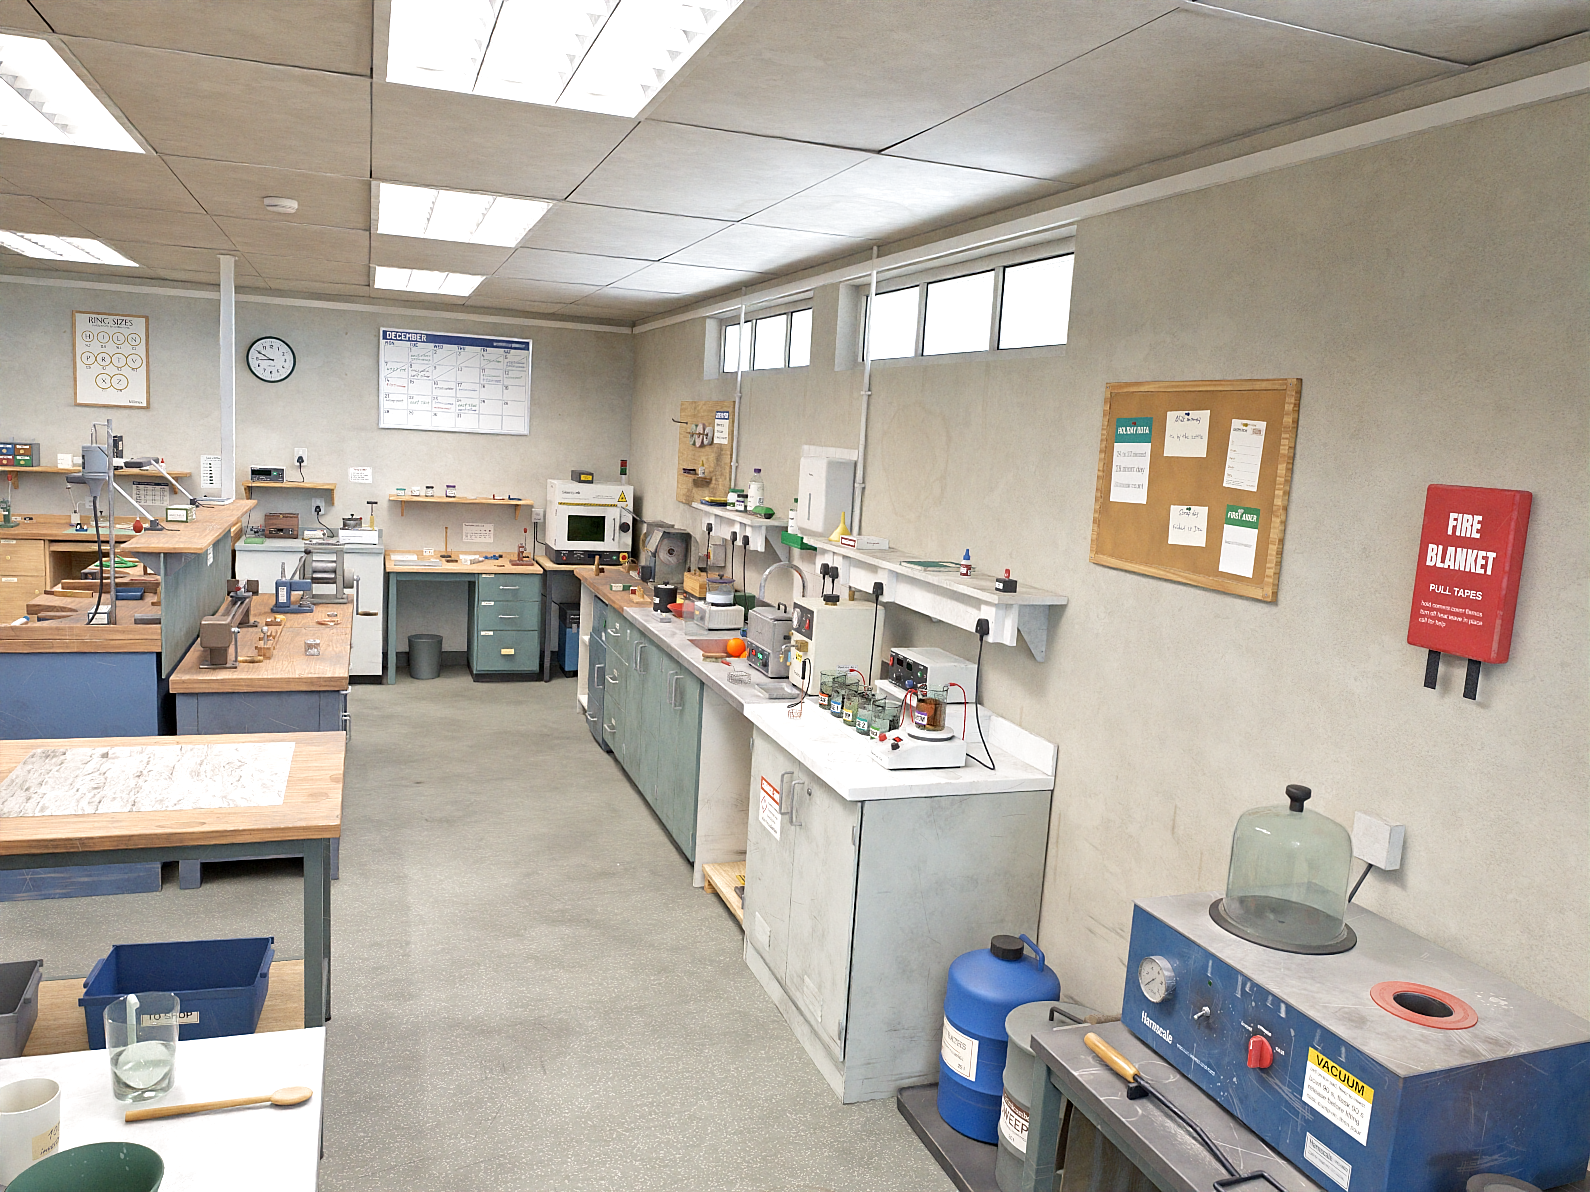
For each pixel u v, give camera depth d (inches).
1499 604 75.09
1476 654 76.60
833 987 124.58
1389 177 85.48
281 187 151.68
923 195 133.02
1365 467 87.47
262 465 300.98
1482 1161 64.74
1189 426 105.62
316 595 232.42
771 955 143.57
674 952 157.33
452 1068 126.12
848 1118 121.49
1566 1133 66.96
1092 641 120.42
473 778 226.29
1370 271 87.11
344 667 174.77
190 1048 63.43
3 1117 50.58
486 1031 134.16
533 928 161.95
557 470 326.87
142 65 98.04
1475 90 78.71
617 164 126.56
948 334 159.88
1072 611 123.89
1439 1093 62.59
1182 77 85.10
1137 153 107.97
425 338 309.27
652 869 186.04
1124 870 114.94
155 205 172.30
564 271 223.96
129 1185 48.80
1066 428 125.23
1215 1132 72.40
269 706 167.24
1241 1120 72.68
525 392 320.18
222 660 169.25
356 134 119.32
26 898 159.92
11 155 139.79
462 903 168.66
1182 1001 78.08
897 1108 123.41
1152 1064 80.11
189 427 293.86
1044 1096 82.57
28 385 280.50
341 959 149.25
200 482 296.65
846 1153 115.51
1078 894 122.31
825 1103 123.97
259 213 174.44
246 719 166.45
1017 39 79.38
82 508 288.48
